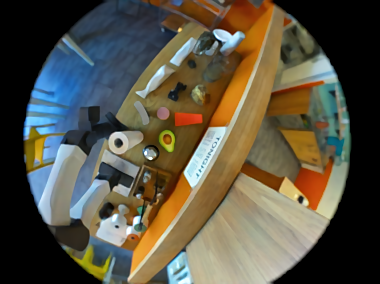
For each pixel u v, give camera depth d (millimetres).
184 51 477
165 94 505
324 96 897
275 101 1702
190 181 427
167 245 336
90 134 223
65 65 850
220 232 281
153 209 560
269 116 1865
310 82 950
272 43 355
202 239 322
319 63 745
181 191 453
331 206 1220
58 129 972
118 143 287
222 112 483
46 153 922
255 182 284
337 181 1333
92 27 843
